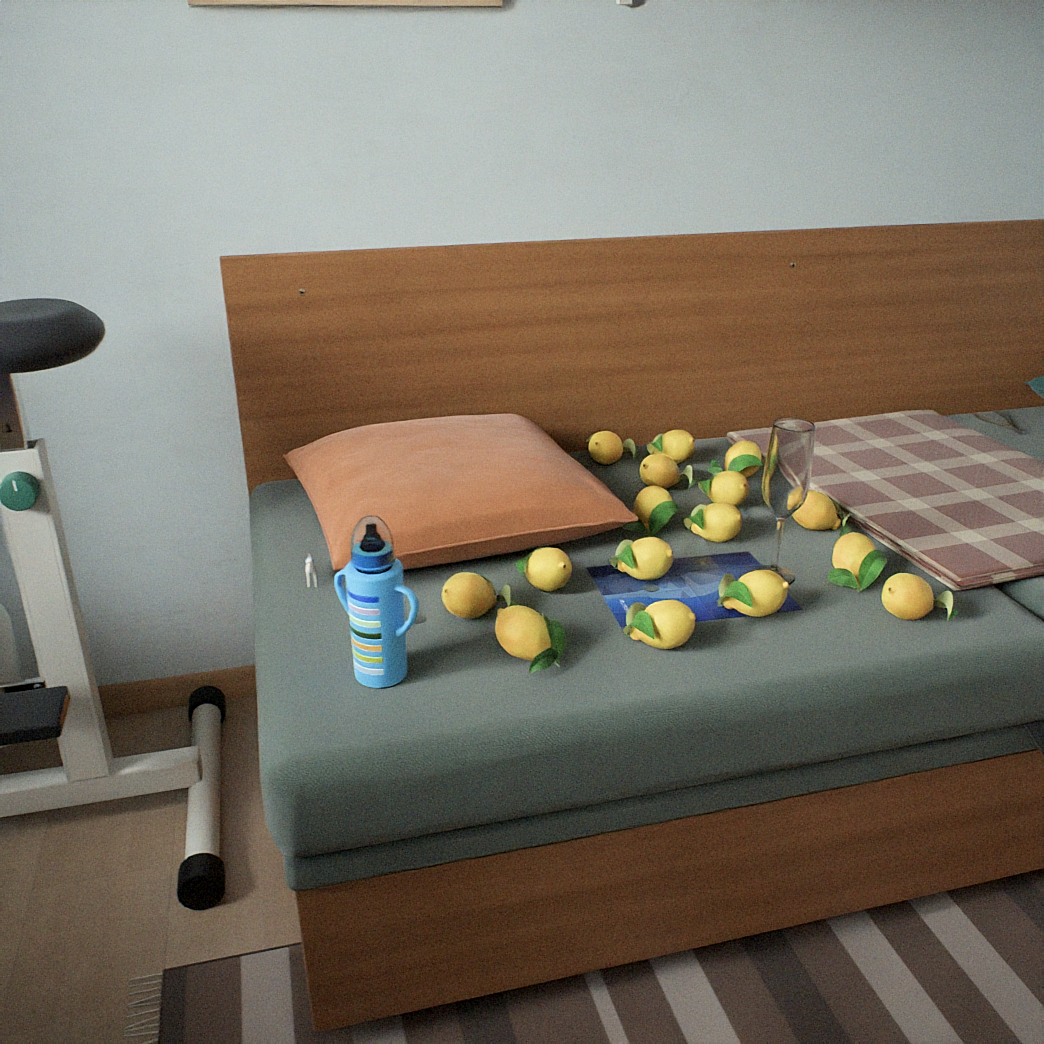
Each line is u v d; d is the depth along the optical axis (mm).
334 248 1572
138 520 1670
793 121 1677
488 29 1498
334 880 1053
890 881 1303
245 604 1783
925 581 1217
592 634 1206
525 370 1717
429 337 1650
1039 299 1927
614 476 1660
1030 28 1716
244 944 1327
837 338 1848
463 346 1671
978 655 1170
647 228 1689
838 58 1652
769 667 1139
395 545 1275
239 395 1609
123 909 1382
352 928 1098
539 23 1513
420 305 1624
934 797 1257
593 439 1677
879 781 1219
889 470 1639
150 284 1524
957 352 1929
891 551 1406
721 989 1254
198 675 1811
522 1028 1205
